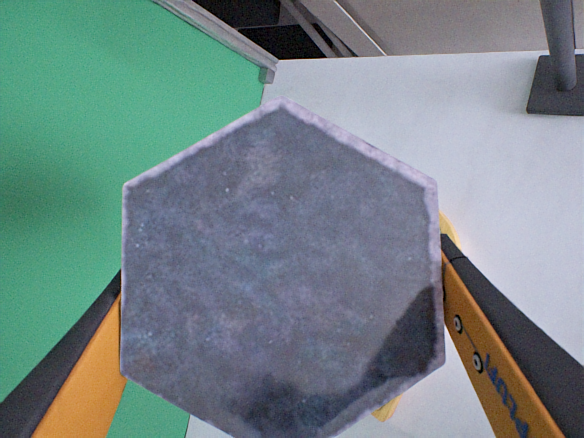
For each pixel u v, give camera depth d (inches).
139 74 19.68
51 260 18.17
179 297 3.65
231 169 3.77
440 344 3.70
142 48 19.54
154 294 3.64
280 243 3.73
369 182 3.82
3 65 15.42
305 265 3.72
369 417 19.90
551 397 2.35
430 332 3.72
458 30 31.85
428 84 20.04
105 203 19.61
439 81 19.74
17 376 18.00
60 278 18.63
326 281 3.72
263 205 3.75
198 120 22.90
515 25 29.69
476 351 3.14
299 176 3.80
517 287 16.87
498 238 17.48
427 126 19.83
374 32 34.96
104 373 3.32
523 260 16.85
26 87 16.14
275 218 3.75
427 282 3.76
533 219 16.81
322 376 3.64
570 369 2.49
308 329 3.67
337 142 3.84
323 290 3.71
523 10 27.72
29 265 17.50
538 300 16.39
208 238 3.70
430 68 20.07
